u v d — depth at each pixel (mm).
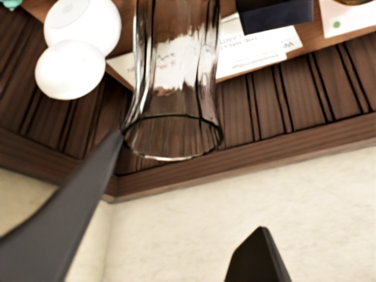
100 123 498
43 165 377
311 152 382
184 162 451
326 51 463
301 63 470
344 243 331
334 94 419
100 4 317
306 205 367
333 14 398
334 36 435
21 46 409
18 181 362
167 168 458
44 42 445
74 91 279
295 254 344
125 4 367
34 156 370
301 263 337
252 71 502
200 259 384
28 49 416
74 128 446
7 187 348
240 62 457
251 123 451
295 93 445
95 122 488
